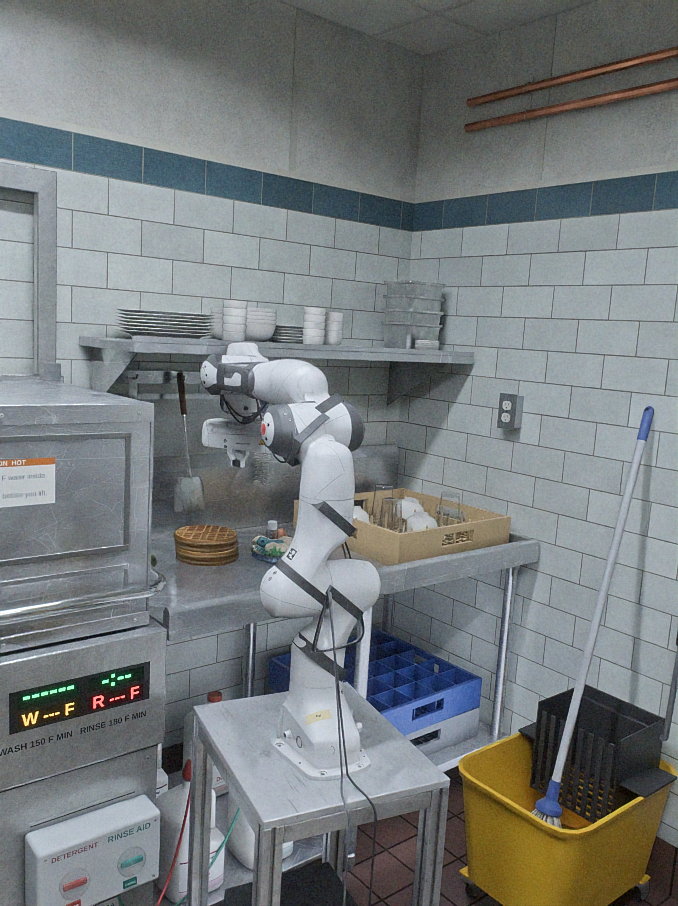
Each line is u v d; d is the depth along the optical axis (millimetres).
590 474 2372
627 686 2312
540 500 2518
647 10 2159
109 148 2162
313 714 1575
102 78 2121
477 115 2638
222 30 2314
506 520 2541
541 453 2506
